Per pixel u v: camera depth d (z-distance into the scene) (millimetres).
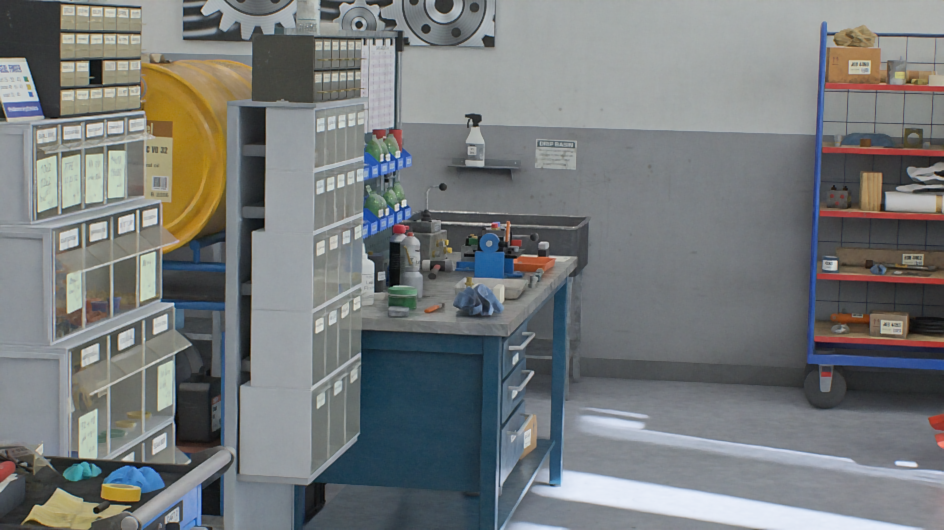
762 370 9850
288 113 5015
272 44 5017
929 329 9263
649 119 9805
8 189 3356
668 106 9782
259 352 5100
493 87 9918
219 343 9721
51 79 3469
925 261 9434
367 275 5959
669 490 7497
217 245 9656
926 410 9276
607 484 7576
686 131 9781
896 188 9145
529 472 6903
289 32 5730
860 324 9588
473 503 6424
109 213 3641
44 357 3375
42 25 3461
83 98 3584
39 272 3363
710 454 8172
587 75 9832
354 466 5866
